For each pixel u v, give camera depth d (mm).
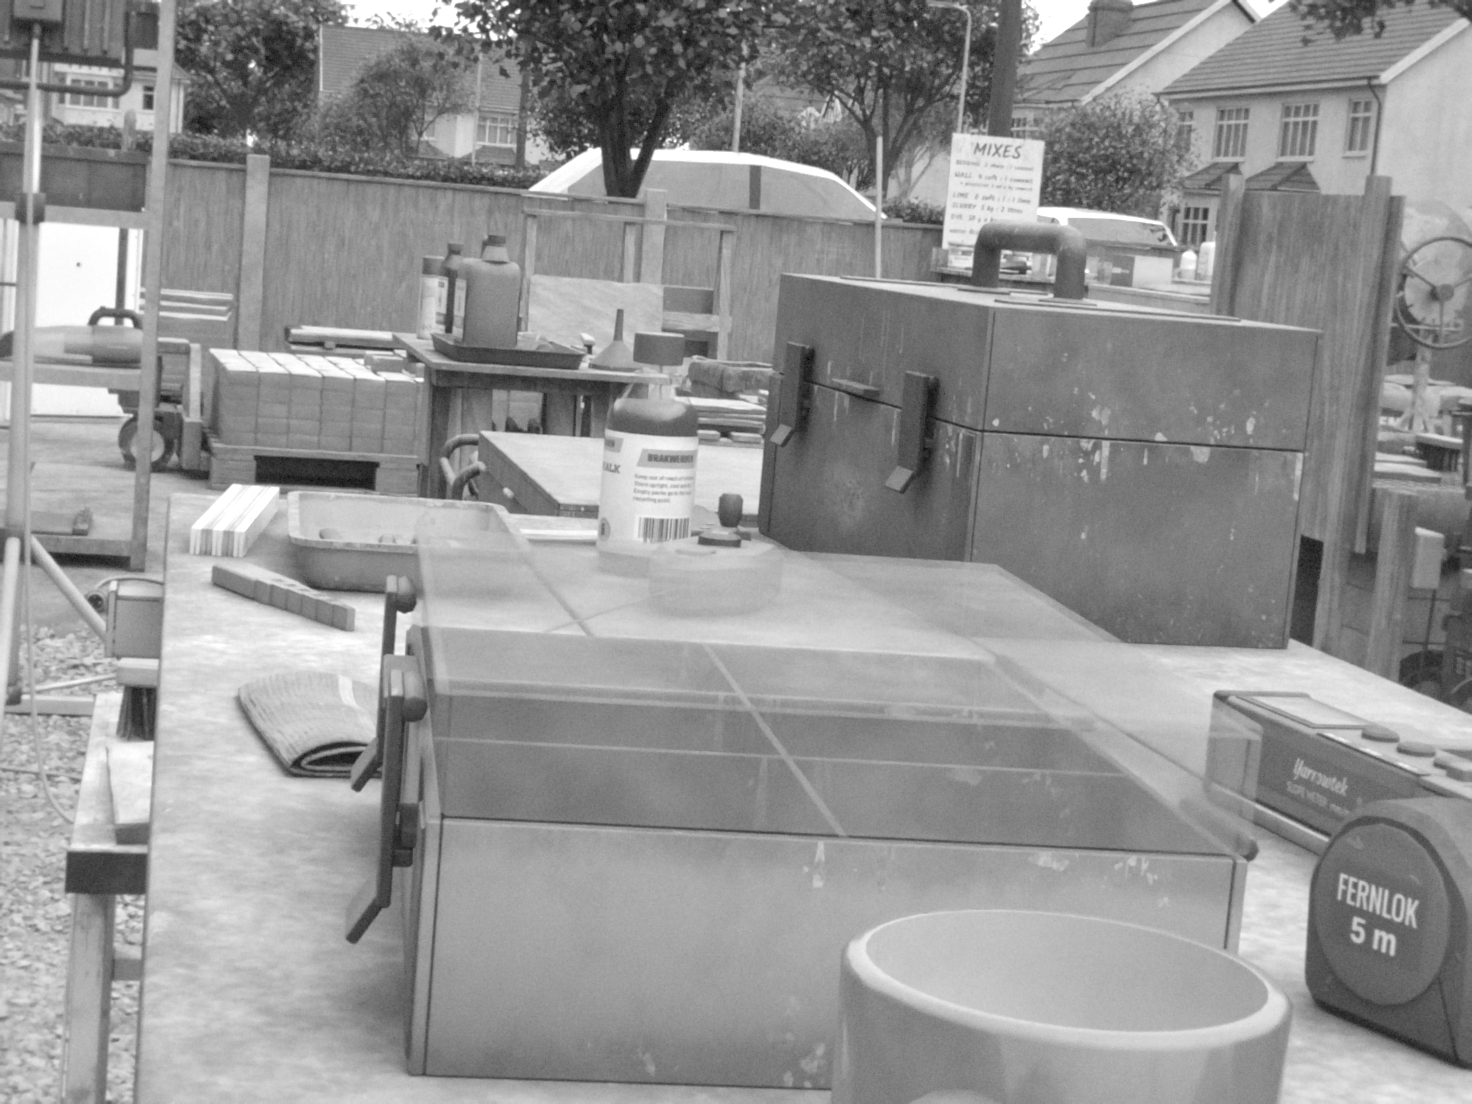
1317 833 1005
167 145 6367
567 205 12073
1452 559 5733
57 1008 3122
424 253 11969
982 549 1471
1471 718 1345
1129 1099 430
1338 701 1363
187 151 23020
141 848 1965
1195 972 491
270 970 746
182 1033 685
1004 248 1712
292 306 11881
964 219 12323
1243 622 1520
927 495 1534
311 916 804
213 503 1787
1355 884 777
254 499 1701
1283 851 1005
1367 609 5812
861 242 12389
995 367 1457
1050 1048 428
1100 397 1476
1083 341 1468
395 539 1648
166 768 986
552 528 1807
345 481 8871
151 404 6450
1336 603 5678
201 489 8308
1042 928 504
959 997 503
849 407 1689
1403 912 761
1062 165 48268
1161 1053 429
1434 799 783
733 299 12303
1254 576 1518
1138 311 1526
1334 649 5693
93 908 1995
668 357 1595
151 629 1609
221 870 848
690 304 11615
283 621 1335
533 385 5938
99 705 2470
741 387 9903
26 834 3910
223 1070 659
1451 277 9660
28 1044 2973
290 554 1575
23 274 3924
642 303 11368
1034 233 1647
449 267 6236
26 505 3884
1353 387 5613
